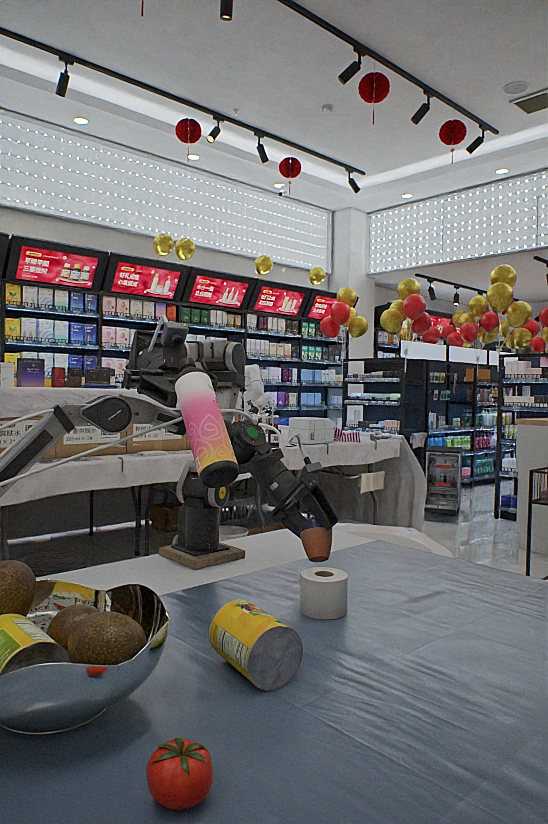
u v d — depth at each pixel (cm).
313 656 79.2
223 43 464.3
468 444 695.1
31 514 424.8
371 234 842.8
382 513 462.4
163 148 625.1
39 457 95.3
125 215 629.6
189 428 81.3
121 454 309.7
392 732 61.6
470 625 90.6
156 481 303.2
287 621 91.1
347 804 50.5
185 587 105.9
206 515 121.8
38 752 56.8
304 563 121.8
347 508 489.7
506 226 696.7
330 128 615.1
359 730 61.9
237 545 135.1
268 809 49.8
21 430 274.3
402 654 80.2
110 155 615.4
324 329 656.0
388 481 458.6
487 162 645.3
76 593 77.9
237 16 429.3
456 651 81.3
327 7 416.9
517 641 84.8
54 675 53.6
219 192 711.1
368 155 684.5
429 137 631.2
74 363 558.3
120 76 512.7
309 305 749.0
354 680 72.7
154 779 48.7
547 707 66.8
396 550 133.0
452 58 478.0
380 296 925.6
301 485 104.5
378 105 562.3
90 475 278.6
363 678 73.3
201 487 121.8
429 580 112.1
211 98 555.1
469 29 438.1
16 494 255.8
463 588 107.8
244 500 493.9
